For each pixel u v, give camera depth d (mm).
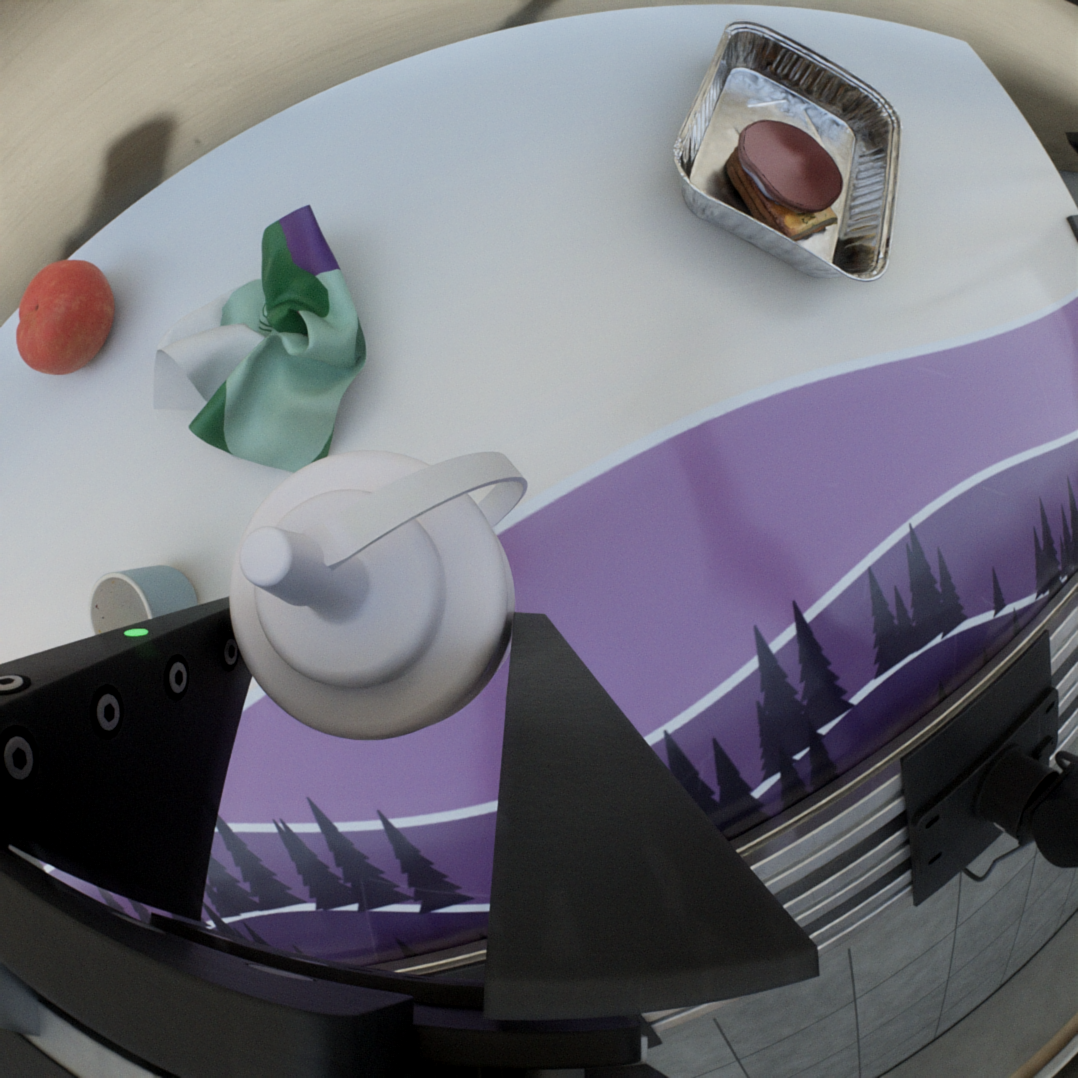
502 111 309
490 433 324
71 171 275
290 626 88
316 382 295
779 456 336
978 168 333
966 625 355
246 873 333
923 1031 1403
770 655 344
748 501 336
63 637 312
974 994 1417
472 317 319
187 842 76
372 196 309
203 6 200
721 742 346
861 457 339
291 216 250
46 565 308
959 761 314
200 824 82
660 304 325
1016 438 349
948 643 355
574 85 310
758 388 332
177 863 71
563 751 52
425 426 321
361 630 88
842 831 323
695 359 328
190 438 312
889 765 339
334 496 92
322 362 302
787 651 344
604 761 50
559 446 327
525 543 329
